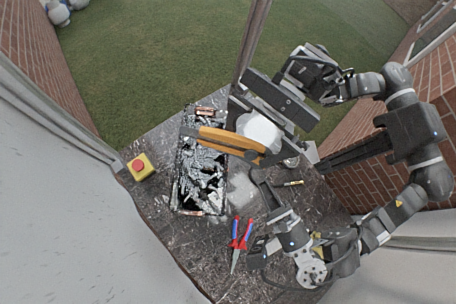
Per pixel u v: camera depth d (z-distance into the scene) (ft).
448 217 1.565
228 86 2.407
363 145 1.670
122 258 0.887
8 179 0.406
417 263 1.572
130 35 5.790
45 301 0.292
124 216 1.389
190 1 6.944
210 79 5.543
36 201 0.522
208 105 2.272
